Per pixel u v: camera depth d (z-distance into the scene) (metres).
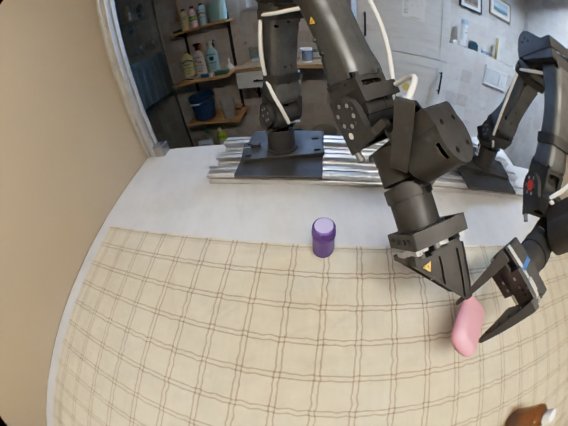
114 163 0.535
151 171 0.627
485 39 0.961
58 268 0.336
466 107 1.329
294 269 0.388
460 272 0.218
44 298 0.274
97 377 0.241
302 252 0.409
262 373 0.277
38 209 0.284
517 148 1.292
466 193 0.459
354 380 0.258
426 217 0.230
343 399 0.241
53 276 0.316
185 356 0.294
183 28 1.289
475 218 0.412
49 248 0.314
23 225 0.238
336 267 0.383
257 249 0.421
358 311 0.328
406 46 1.036
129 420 0.197
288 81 0.383
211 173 0.531
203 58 1.516
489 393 0.176
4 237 0.179
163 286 0.379
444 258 0.224
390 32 1.000
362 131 0.243
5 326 0.127
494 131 0.346
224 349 0.304
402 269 0.364
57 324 0.294
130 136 0.586
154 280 0.388
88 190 0.445
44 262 0.293
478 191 0.447
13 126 0.177
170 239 0.450
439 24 0.849
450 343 0.262
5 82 0.110
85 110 0.389
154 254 0.428
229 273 0.392
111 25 0.336
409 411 0.207
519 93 0.236
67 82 0.300
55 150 0.319
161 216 0.498
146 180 0.600
